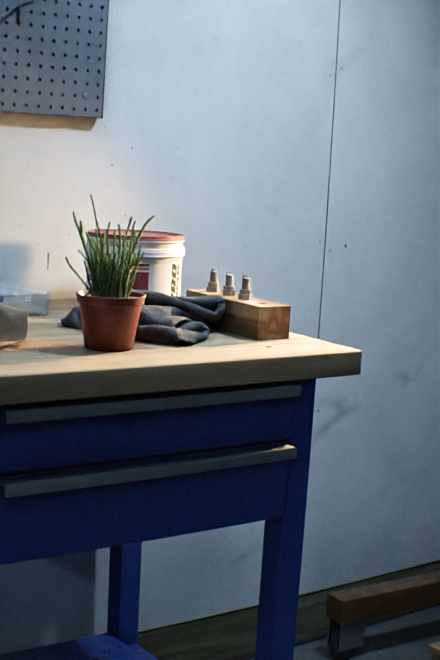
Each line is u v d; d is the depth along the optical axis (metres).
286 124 2.419
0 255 2.070
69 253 2.156
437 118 2.692
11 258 2.085
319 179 2.498
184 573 2.446
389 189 2.631
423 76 2.643
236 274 2.402
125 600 2.225
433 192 2.721
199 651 2.511
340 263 2.574
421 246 2.724
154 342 1.697
